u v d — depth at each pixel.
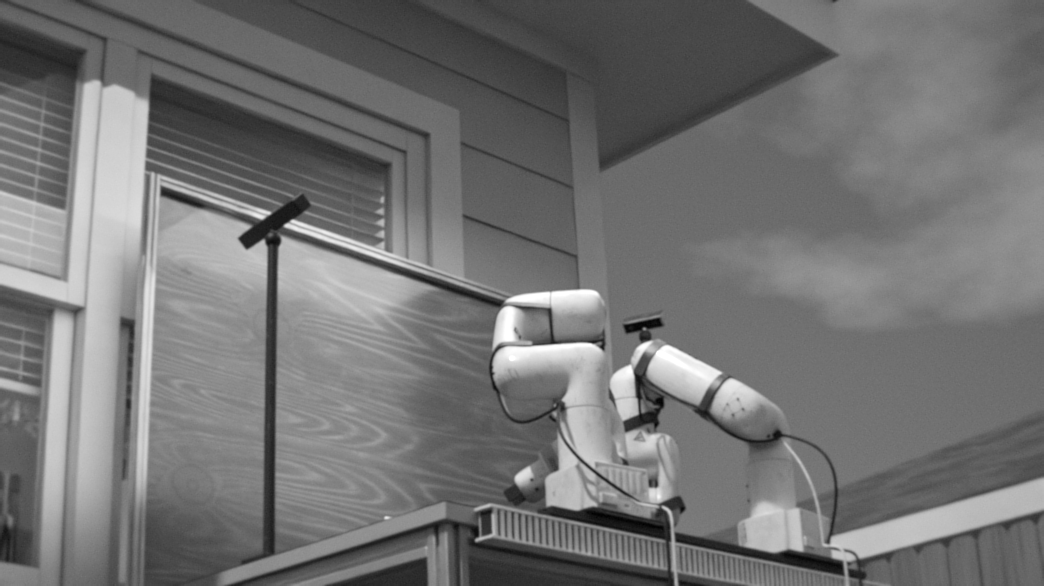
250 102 3.197
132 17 3.021
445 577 2.001
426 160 3.500
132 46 3.014
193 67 3.107
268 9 3.301
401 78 3.523
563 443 2.359
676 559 2.269
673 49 4.013
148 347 2.683
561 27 3.896
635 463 2.805
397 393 3.095
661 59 4.056
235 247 2.913
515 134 3.739
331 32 3.414
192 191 2.860
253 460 2.795
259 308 2.911
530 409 3.353
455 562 2.027
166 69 3.067
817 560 2.589
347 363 3.025
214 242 2.881
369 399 3.038
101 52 2.966
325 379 2.974
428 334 3.205
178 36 3.094
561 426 2.308
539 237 3.682
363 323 3.087
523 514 2.072
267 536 2.336
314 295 3.018
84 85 2.916
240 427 2.797
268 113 3.223
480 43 3.753
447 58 3.649
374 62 3.478
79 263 2.792
